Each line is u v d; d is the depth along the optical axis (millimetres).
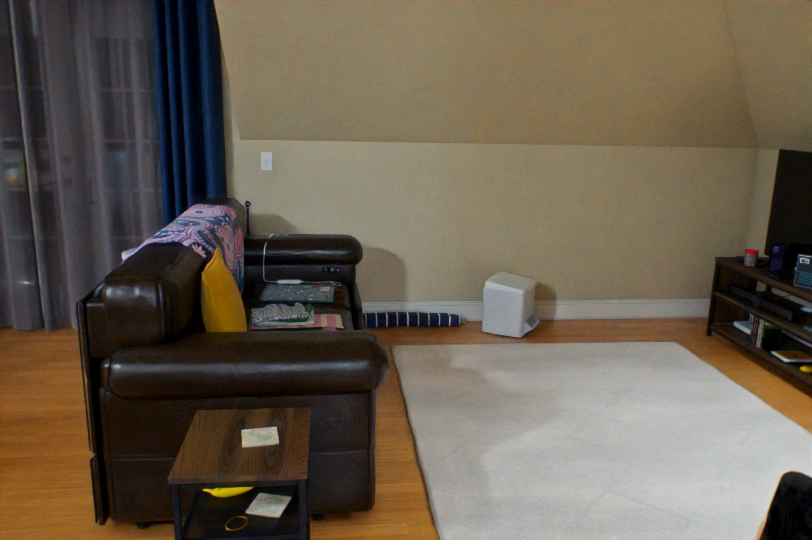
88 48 3934
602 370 3844
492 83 3922
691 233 4752
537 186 4546
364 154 4366
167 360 2148
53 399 3327
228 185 4314
